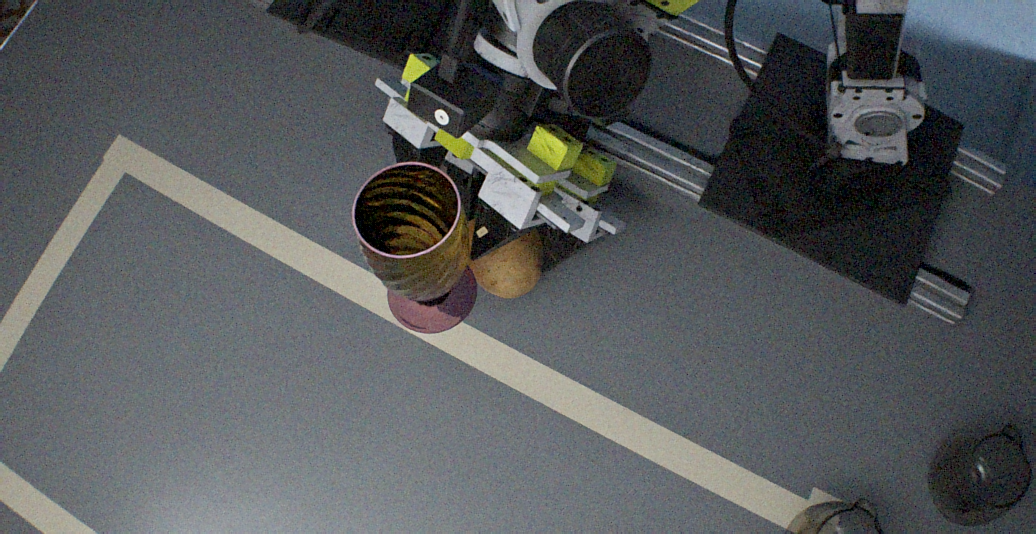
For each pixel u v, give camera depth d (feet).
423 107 1.871
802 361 2.821
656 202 2.998
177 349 2.833
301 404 2.778
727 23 2.249
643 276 2.914
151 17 3.262
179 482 2.692
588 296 2.893
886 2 1.959
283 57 3.189
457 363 2.822
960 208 2.996
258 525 2.653
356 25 3.052
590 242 2.662
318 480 2.701
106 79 3.172
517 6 1.790
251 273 2.918
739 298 2.890
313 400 2.782
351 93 3.136
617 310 2.878
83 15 3.275
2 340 2.837
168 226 2.974
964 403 2.770
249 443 2.736
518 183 2.065
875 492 2.681
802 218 2.816
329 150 3.063
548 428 2.756
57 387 2.787
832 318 2.867
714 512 2.669
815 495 2.681
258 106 3.123
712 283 2.906
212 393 2.787
